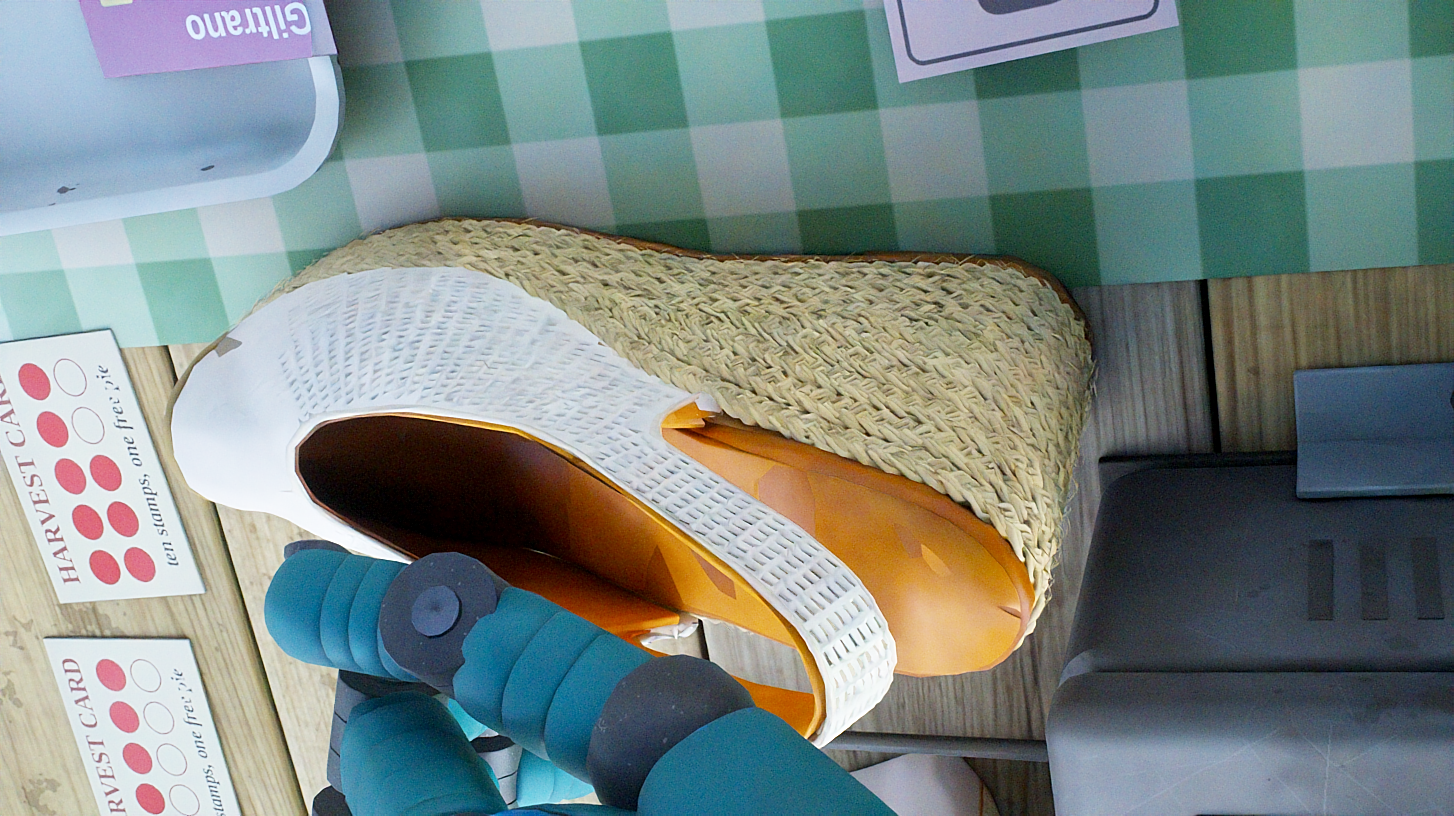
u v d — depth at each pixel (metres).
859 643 0.356
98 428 0.587
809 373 0.429
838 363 0.435
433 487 0.506
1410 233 0.456
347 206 0.532
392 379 0.450
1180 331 0.482
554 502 0.488
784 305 0.468
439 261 0.490
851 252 0.497
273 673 0.610
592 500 0.472
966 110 0.473
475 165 0.516
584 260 0.495
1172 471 0.486
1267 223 0.464
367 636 0.251
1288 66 0.448
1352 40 0.442
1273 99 0.452
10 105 0.548
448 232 0.515
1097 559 0.455
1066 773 0.397
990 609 0.376
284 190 0.513
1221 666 0.405
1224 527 0.454
